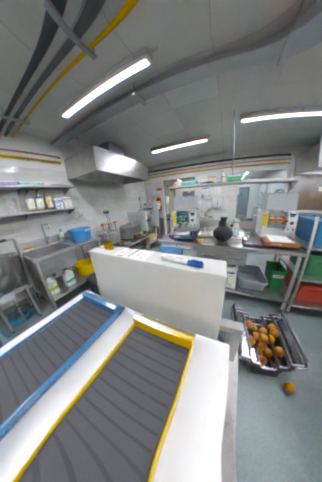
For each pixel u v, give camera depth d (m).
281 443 0.516
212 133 2.139
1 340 1.138
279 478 0.451
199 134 2.174
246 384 0.829
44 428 0.157
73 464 0.120
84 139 2.024
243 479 0.450
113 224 3.311
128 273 0.448
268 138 2.240
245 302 1.639
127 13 0.481
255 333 1.095
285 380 0.794
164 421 0.163
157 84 1.004
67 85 0.940
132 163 2.509
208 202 3.626
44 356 0.254
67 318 0.366
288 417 0.596
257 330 1.197
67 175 2.155
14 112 1.070
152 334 0.316
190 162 3.588
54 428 0.146
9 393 0.177
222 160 3.182
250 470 0.465
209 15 0.536
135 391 0.204
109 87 0.990
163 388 0.208
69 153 2.148
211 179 3.494
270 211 1.366
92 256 0.518
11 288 1.314
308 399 0.649
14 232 1.584
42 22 0.527
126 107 1.283
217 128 1.968
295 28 0.532
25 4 0.493
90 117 1.384
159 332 0.307
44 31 0.512
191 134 2.169
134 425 0.158
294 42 0.586
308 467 0.469
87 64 0.781
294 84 0.943
